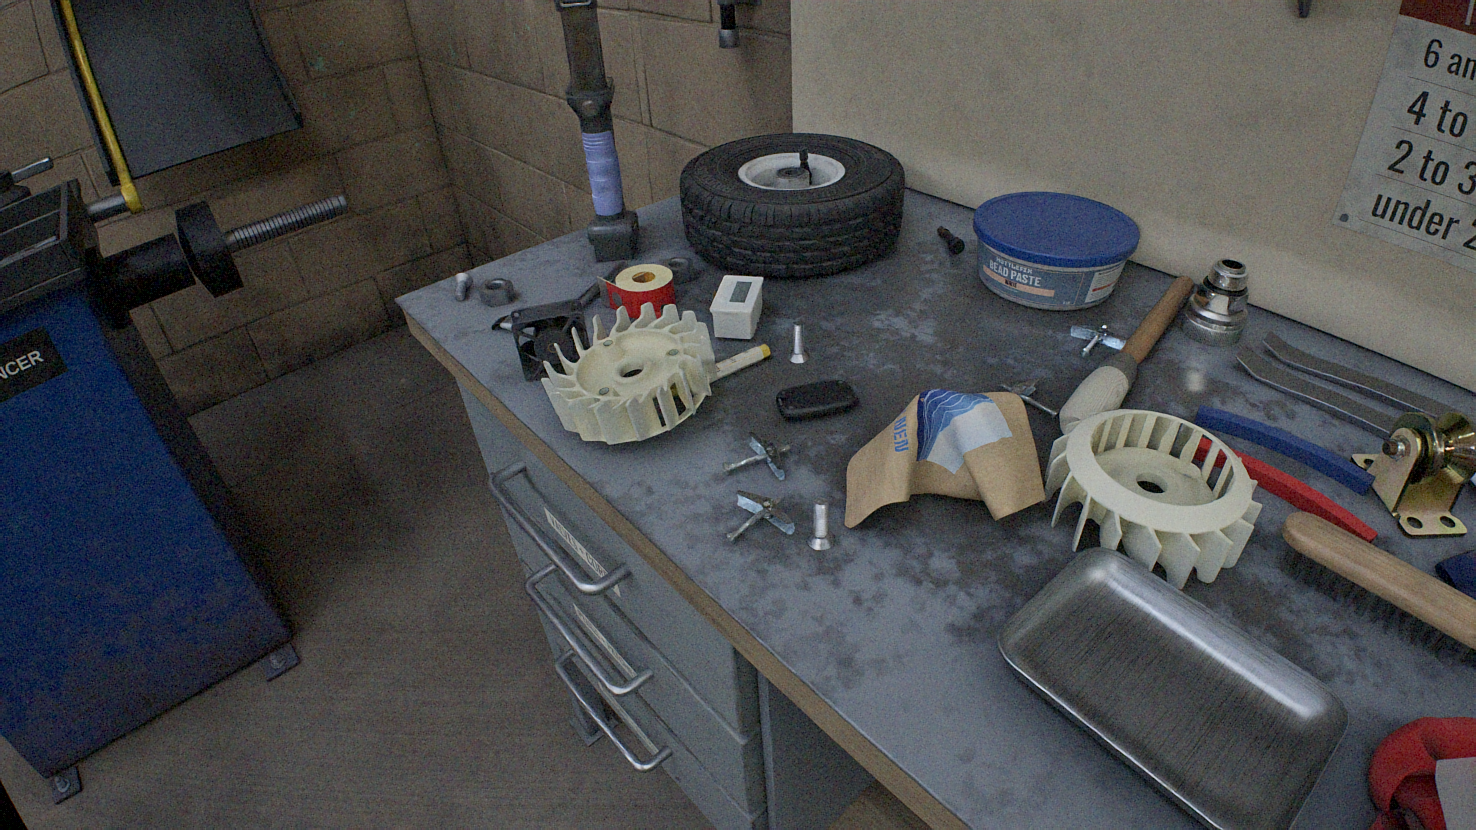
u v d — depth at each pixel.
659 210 0.932
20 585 0.999
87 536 1.059
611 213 0.797
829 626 0.425
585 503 0.572
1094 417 0.498
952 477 0.496
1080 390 0.550
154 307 1.870
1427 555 0.439
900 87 0.899
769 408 0.593
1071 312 0.698
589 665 0.696
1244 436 0.540
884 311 0.711
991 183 0.863
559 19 1.447
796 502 0.507
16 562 0.984
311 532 1.664
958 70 0.830
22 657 1.029
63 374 0.957
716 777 0.687
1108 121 0.728
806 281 0.766
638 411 0.527
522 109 1.735
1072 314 0.695
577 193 1.706
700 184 0.773
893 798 0.952
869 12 0.884
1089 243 0.678
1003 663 0.401
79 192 1.191
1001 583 0.445
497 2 1.607
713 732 0.626
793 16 0.975
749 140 0.879
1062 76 0.744
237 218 1.936
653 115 1.349
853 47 0.925
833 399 0.579
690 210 0.785
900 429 0.470
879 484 0.463
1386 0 0.507
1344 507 0.479
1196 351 0.639
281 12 1.800
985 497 0.451
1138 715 0.361
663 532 0.489
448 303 0.754
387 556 1.602
